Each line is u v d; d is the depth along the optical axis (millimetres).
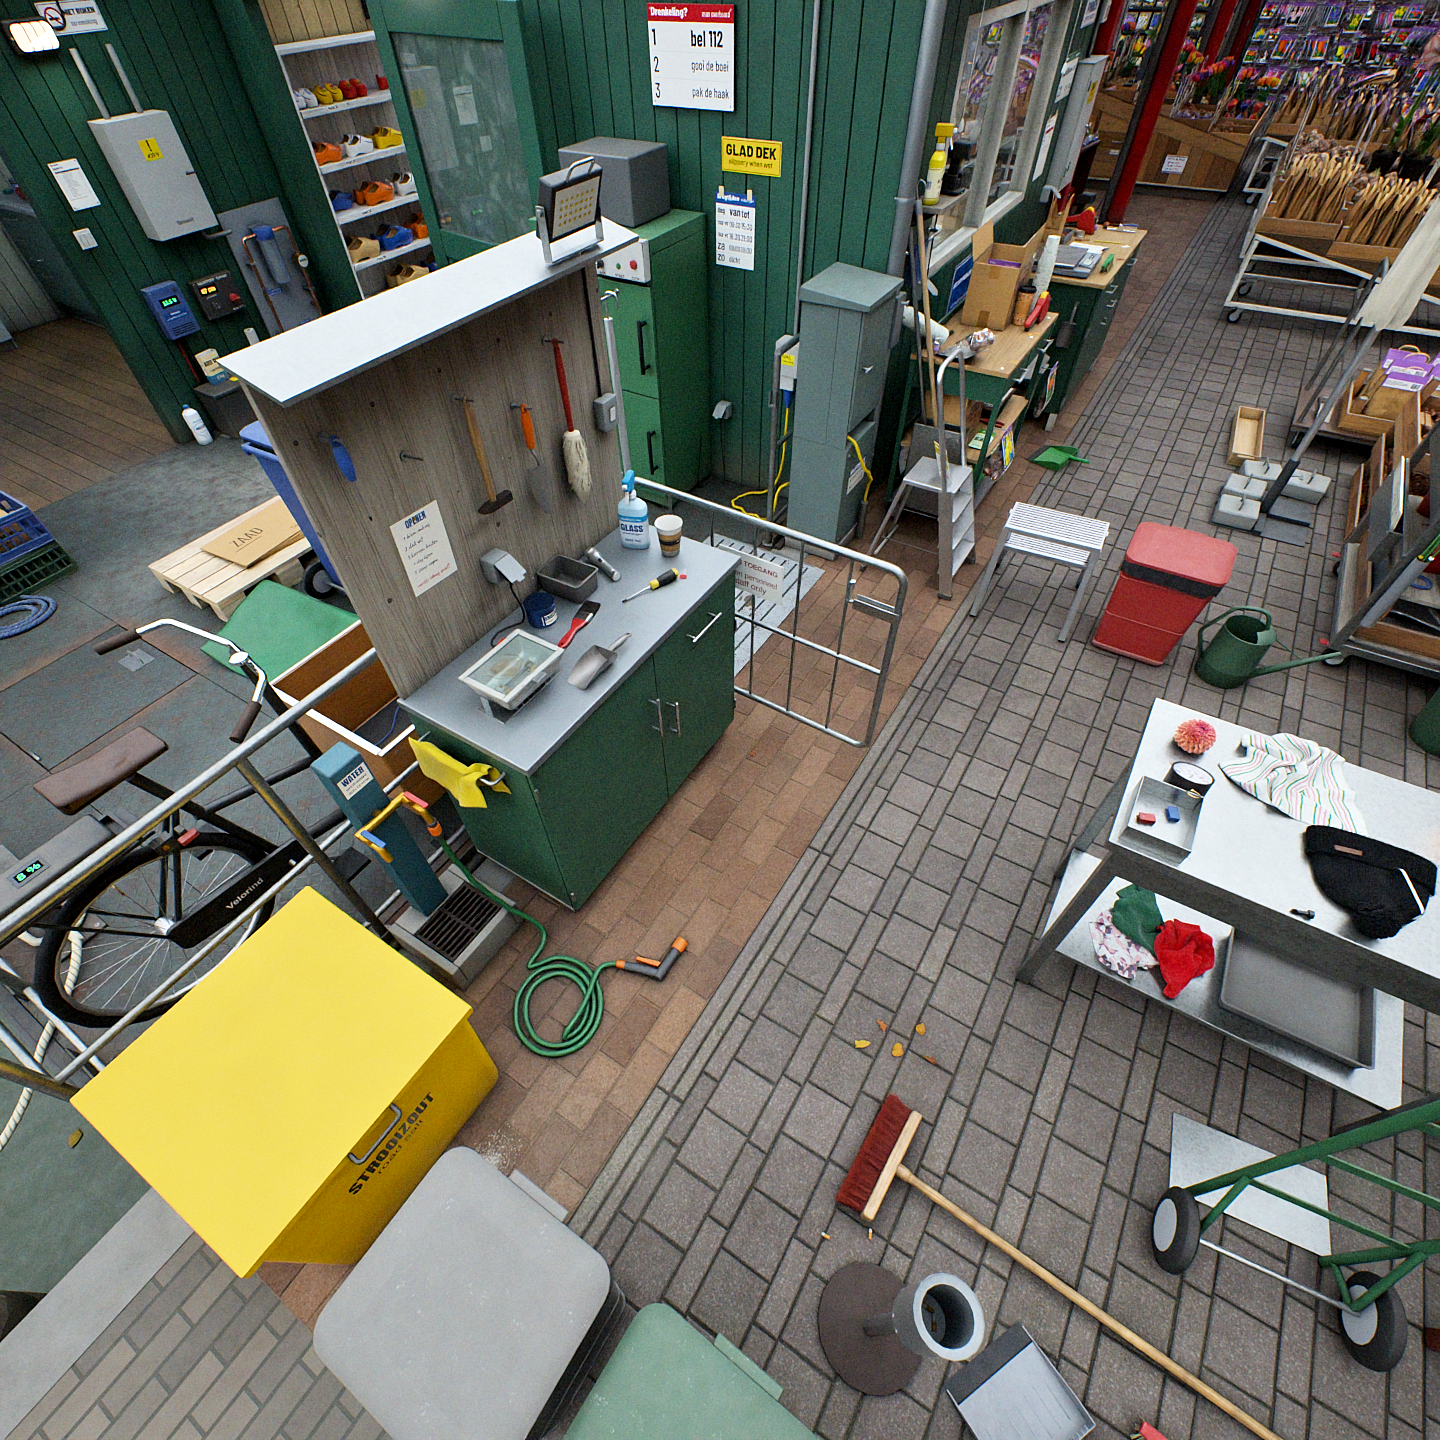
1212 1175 1970
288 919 1913
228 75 4370
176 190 4262
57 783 1784
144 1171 1549
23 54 3637
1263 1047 2000
